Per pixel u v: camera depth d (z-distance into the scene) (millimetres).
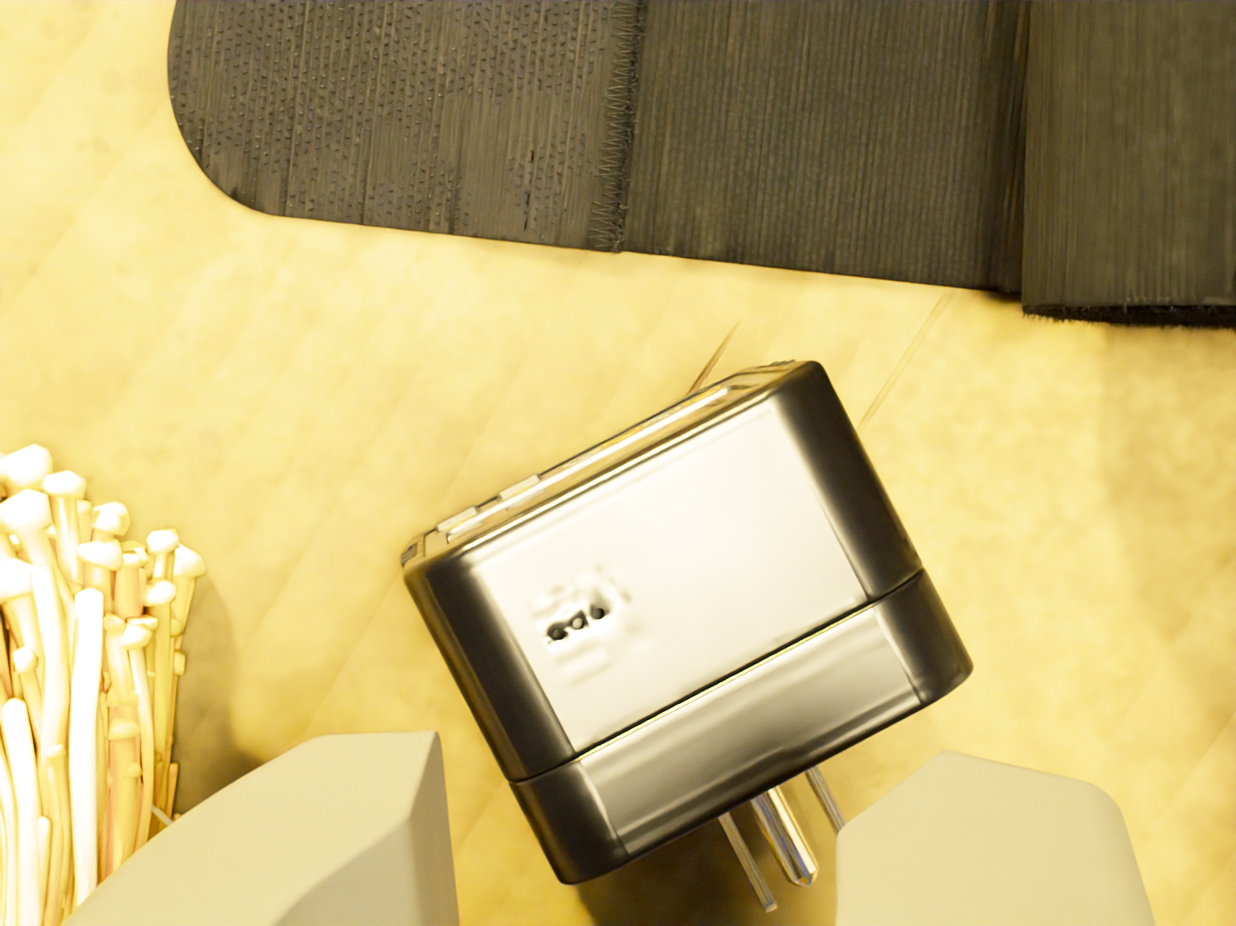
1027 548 368
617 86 359
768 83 361
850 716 295
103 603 332
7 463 336
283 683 360
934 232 364
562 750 292
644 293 363
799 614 294
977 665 368
